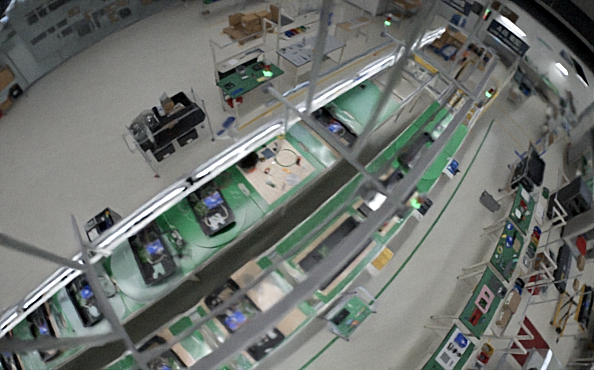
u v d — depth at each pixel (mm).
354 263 2895
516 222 3210
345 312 2489
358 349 2979
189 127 3918
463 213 4138
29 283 2885
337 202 3304
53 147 4412
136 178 4177
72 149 4412
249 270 2803
